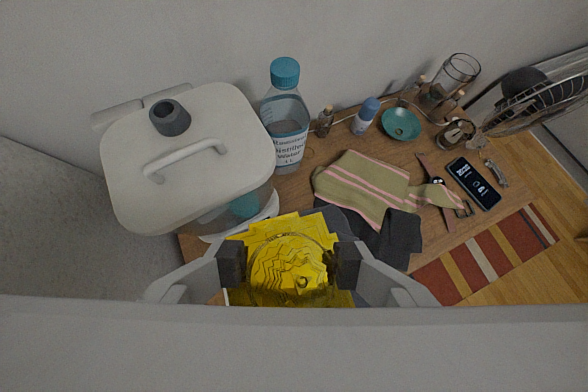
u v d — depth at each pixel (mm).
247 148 200
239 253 92
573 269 1230
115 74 251
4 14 166
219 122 209
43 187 275
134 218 174
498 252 1254
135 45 232
